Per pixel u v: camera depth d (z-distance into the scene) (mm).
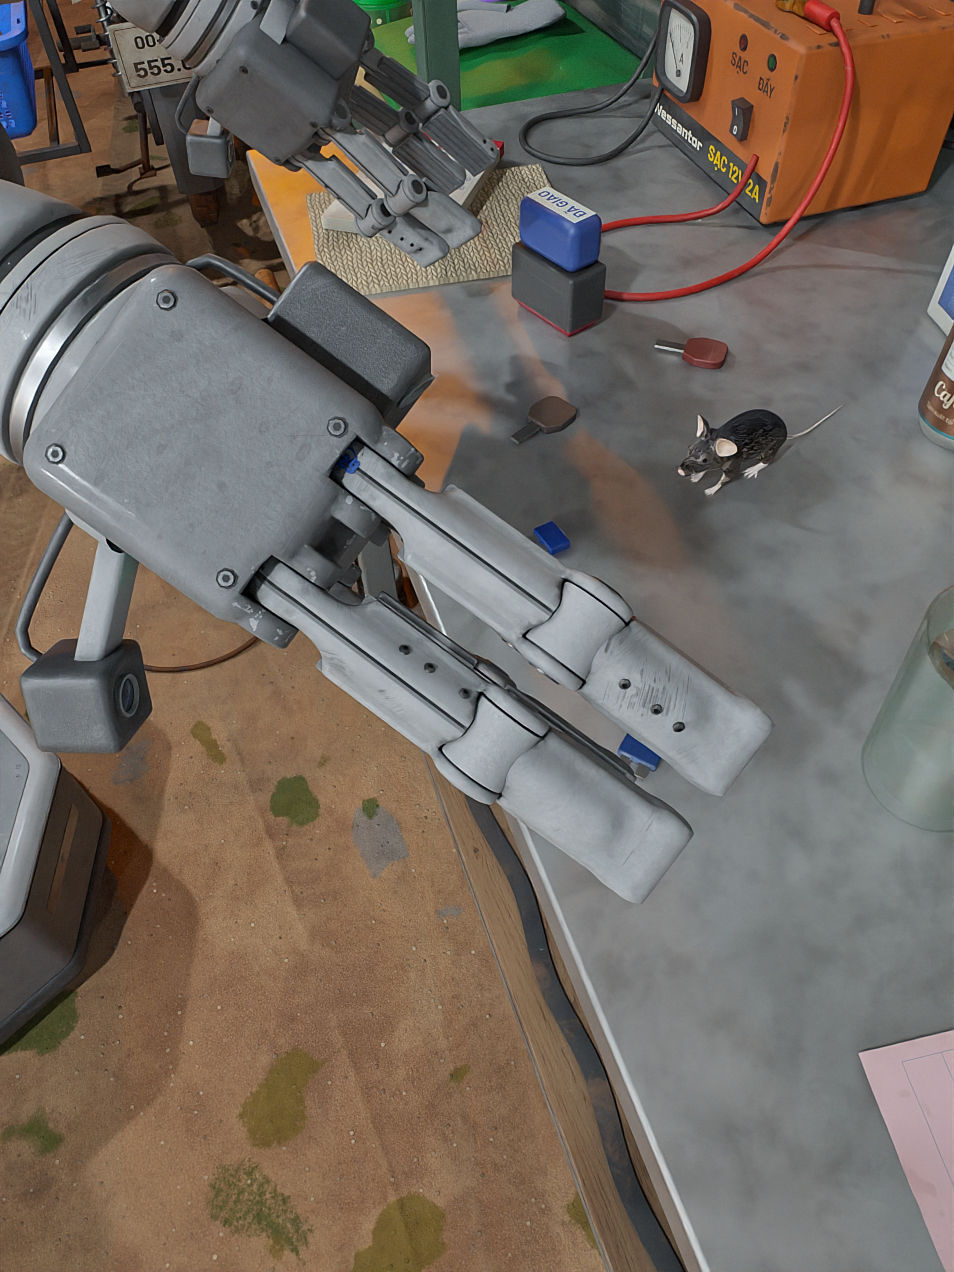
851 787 395
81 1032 1147
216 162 520
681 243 671
